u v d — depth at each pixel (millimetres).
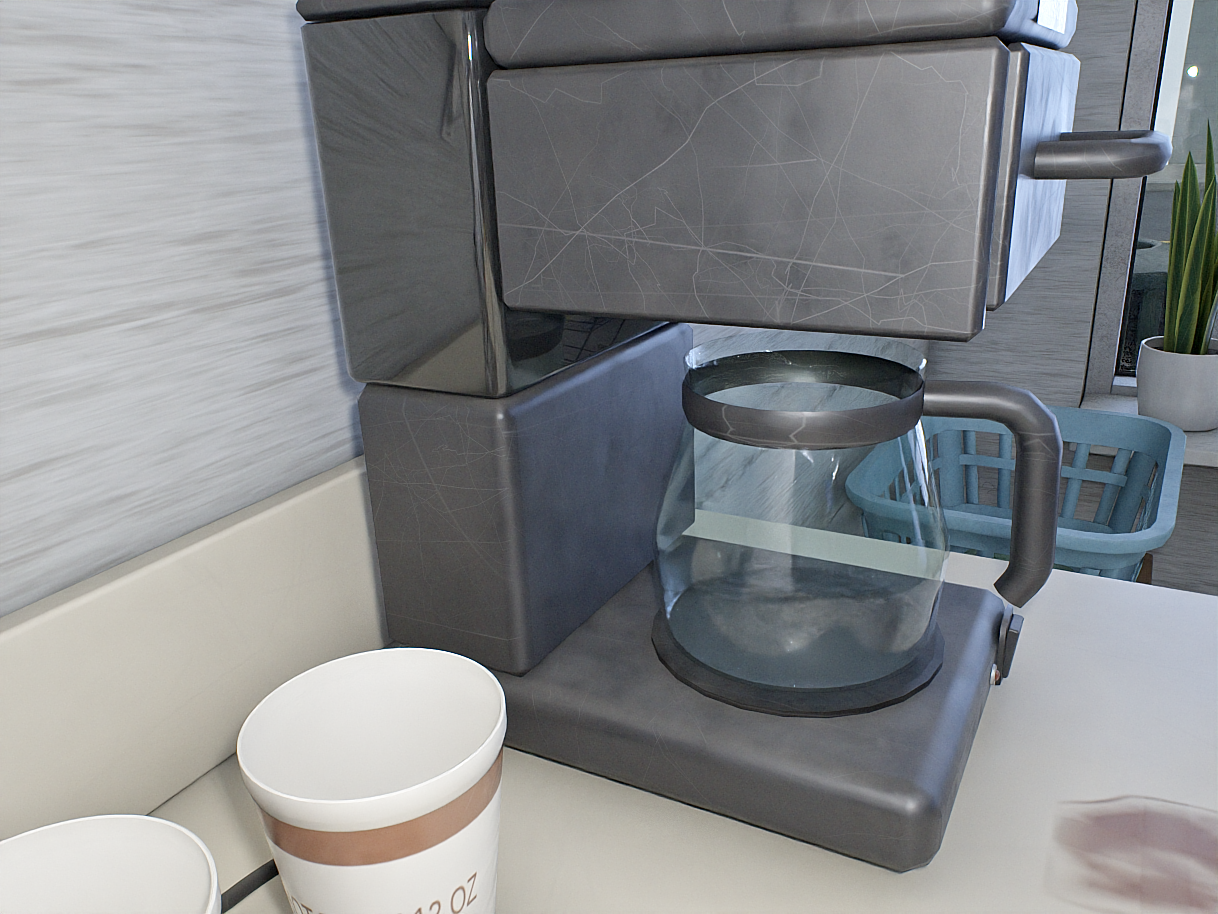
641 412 494
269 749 328
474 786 300
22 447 377
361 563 527
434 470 414
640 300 341
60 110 373
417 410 408
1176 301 1633
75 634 387
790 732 394
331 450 522
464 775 293
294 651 492
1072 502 1609
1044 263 1799
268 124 458
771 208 308
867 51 283
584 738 421
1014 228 296
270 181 464
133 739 416
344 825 281
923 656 437
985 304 292
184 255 428
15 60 357
